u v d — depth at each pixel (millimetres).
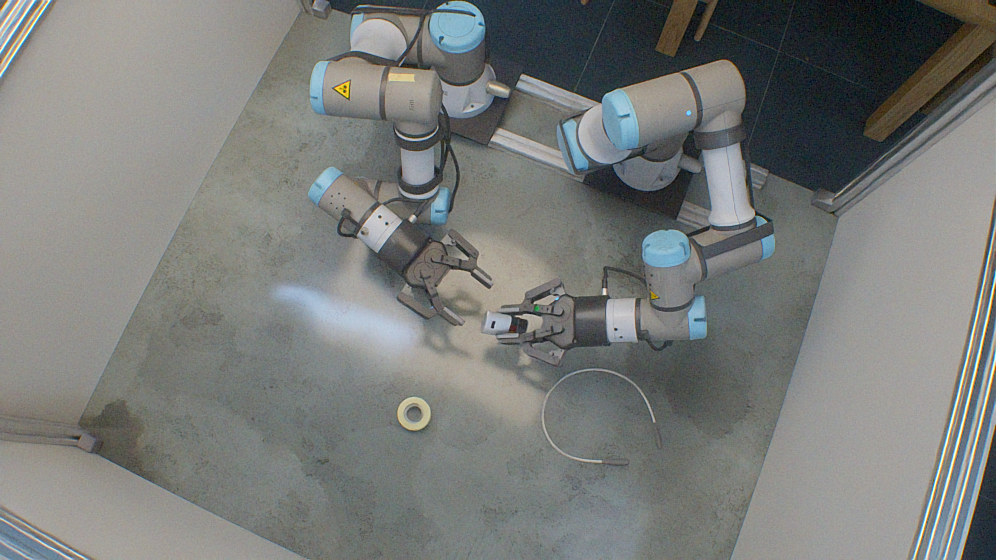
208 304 1234
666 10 2419
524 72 2354
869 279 1039
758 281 1252
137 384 1200
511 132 1315
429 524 1151
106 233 1069
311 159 1300
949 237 836
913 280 894
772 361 1219
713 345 1225
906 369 825
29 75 795
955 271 793
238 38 1206
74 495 875
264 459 1173
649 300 976
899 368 843
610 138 888
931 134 966
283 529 1146
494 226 1272
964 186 842
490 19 2402
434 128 989
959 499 606
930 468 692
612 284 1249
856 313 1040
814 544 876
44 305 987
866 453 841
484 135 1274
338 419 1190
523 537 1148
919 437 737
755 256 937
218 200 1280
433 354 1217
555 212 1279
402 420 1172
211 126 1241
